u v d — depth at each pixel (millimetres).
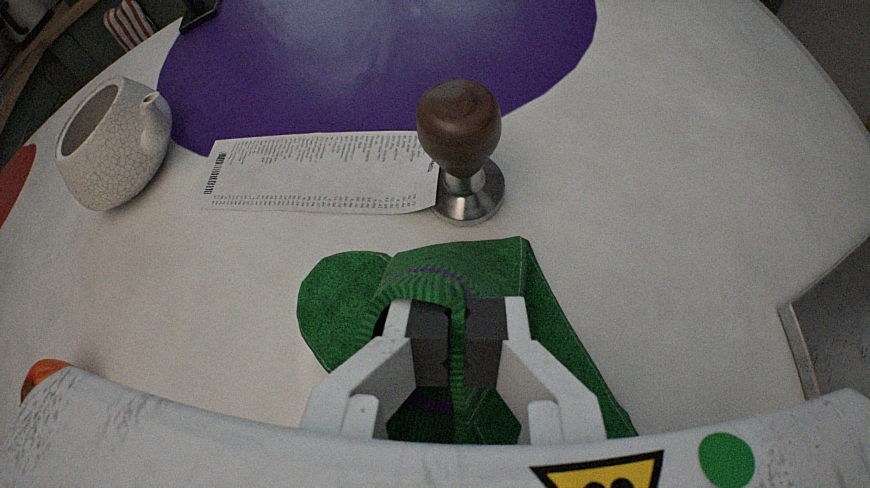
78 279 249
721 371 180
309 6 338
